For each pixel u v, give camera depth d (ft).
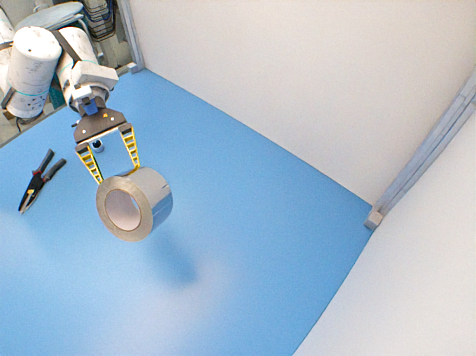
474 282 0.439
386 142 1.898
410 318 0.608
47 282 1.887
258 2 1.871
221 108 3.201
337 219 2.332
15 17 4.655
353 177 2.383
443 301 0.511
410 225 1.219
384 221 2.045
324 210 2.389
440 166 1.312
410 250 0.982
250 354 1.665
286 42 1.961
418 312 0.589
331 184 2.573
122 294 1.884
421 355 0.446
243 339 1.727
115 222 1.448
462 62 1.175
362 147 2.099
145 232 1.396
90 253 2.072
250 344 1.707
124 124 1.654
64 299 1.818
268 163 2.719
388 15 1.314
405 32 1.310
